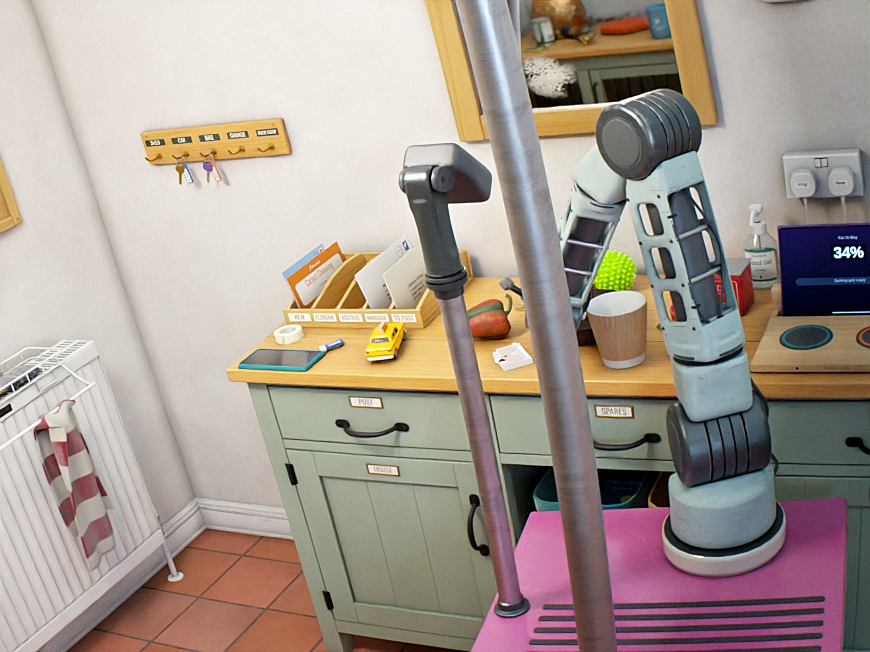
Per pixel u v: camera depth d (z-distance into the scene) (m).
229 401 3.067
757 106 2.004
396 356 2.198
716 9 1.978
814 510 1.627
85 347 2.796
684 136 1.494
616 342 1.888
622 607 1.570
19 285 2.830
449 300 1.493
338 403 2.266
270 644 2.691
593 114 2.179
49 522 2.683
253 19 2.557
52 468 2.621
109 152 2.948
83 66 2.881
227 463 3.167
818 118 1.942
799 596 1.453
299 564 2.998
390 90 2.441
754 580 1.524
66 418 2.583
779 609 1.443
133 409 3.116
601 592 1.094
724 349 1.505
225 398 3.071
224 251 2.871
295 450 2.382
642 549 1.691
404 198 2.529
